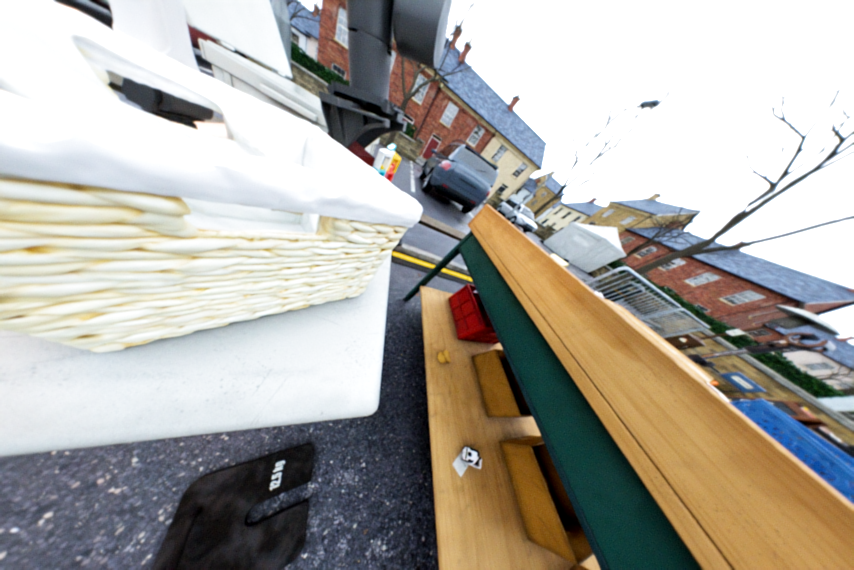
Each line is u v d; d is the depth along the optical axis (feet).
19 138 0.168
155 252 0.322
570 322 1.125
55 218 0.226
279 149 0.734
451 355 2.888
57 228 0.239
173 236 0.322
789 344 1.295
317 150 0.747
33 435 0.353
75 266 0.284
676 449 0.672
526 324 1.486
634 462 0.739
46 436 0.358
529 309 1.395
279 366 0.612
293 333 0.707
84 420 0.387
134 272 0.330
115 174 0.211
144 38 0.797
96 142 0.188
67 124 0.176
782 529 0.498
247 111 0.639
